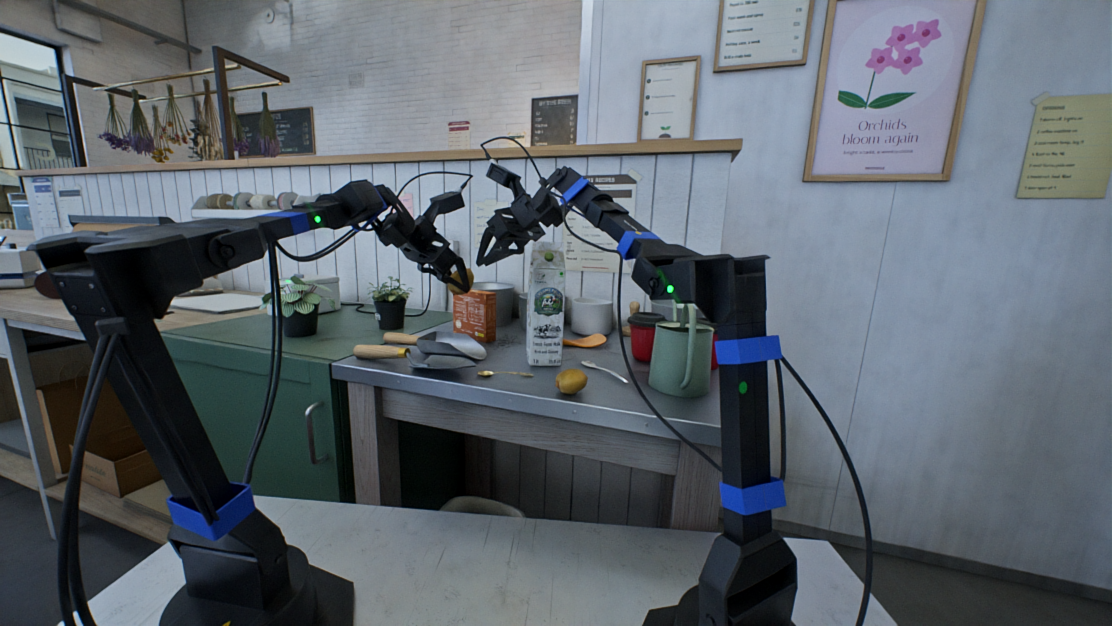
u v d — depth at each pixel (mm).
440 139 4693
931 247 1294
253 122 5532
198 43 5618
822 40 1288
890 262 1336
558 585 508
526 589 500
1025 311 1246
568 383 664
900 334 1363
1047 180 1175
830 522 1541
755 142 1400
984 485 1360
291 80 5221
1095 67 1105
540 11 4092
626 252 457
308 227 436
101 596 467
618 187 1141
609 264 1187
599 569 535
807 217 1390
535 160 1206
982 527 1383
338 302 1329
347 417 870
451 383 722
